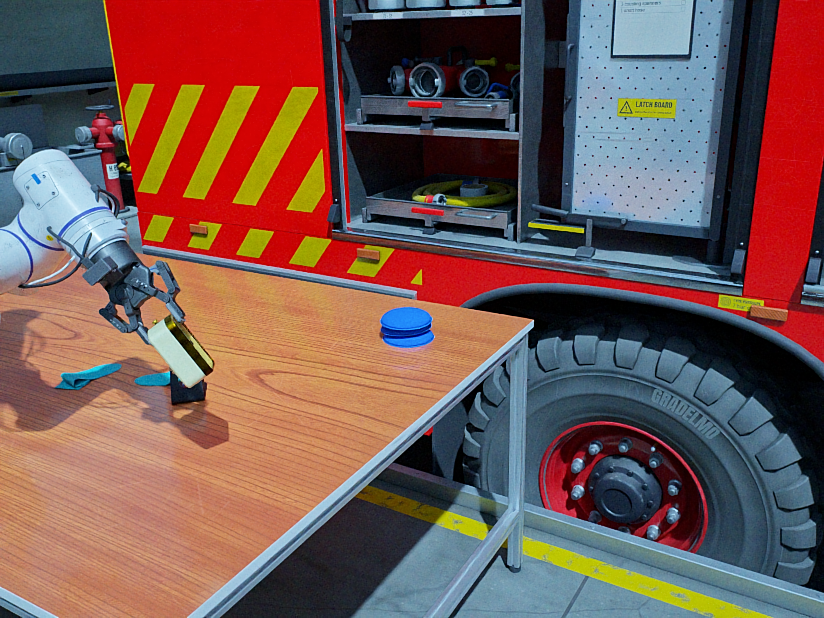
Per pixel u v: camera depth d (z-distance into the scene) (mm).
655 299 2131
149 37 2833
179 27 2742
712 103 2036
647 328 2379
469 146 2998
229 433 1488
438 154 3080
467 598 2160
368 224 2715
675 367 2215
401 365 1761
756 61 1843
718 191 2084
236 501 1273
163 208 3086
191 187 2964
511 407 2074
